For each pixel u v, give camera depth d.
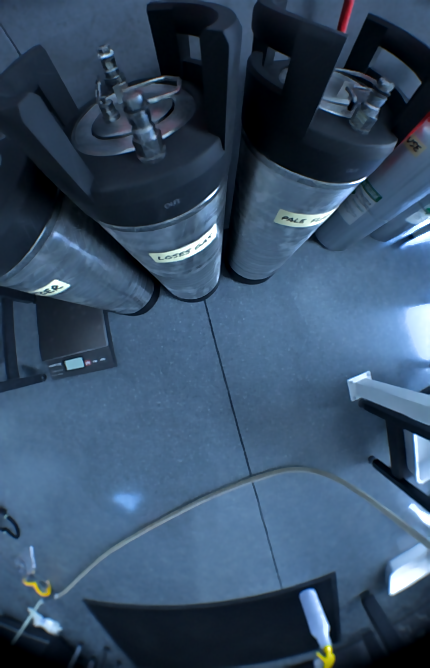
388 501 0.523
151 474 0.585
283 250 0.389
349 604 0.413
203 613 0.440
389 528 0.495
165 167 0.130
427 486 0.517
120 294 0.440
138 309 0.602
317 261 0.698
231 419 0.615
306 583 0.464
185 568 0.504
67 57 0.135
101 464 0.592
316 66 0.087
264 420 0.611
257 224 0.325
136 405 0.629
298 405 0.616
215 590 0.477
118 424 0.618
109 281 0.370
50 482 0.574
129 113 0.090
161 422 0.618
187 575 0.496
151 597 0.467
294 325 0.661
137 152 0.122
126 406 0.629
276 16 0.073
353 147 0.138
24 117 0.062
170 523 0.548
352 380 0.616
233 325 0.667
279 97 0.125
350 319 0.658
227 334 0.662
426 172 0.265
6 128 0.067
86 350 0.609
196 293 0.541
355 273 0.687
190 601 0.463
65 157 0.098
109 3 0.096
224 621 0.426
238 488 0.571
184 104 0.138
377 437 0.579
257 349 0.652
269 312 0.671
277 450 0.591
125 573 0.495
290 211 0.257
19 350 0.669
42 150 0.084
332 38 0.067
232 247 0.502
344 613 0.400
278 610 0.432
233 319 0.670
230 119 0.124
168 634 0.404
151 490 0.574
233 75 0.090
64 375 0.625
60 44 0.118
